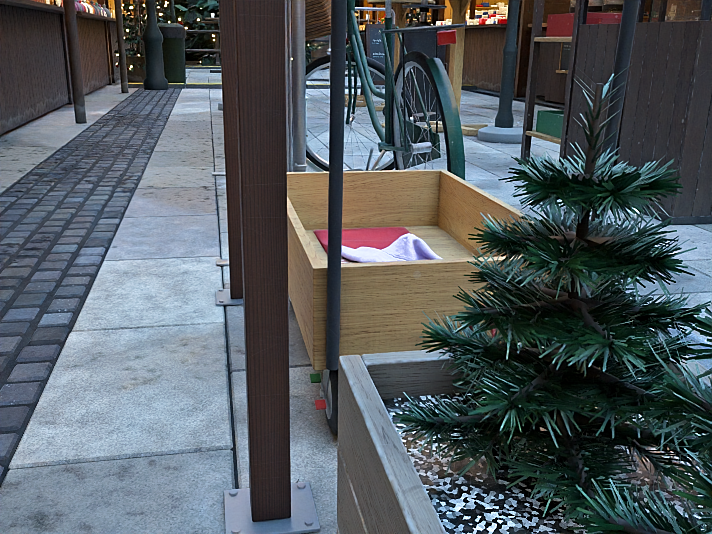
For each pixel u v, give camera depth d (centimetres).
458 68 568.3
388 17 267.3
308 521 106.8
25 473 119.3
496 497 53.1
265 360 99.2
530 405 46.1
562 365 54.6
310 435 132.1
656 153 298.4
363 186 195.6
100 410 139.7
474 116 707.0
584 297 55.5
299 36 199.8
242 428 134.1
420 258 159.4
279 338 98.6
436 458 57.9
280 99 88.7
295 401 144.4
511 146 506.7
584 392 53.3
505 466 57.0
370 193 196.6
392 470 49.8
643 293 210.8
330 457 125.3
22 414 138.0
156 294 203.2
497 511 51.5
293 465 122.7
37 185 349.5
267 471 104.8
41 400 143.1
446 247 181.9
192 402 143.4
